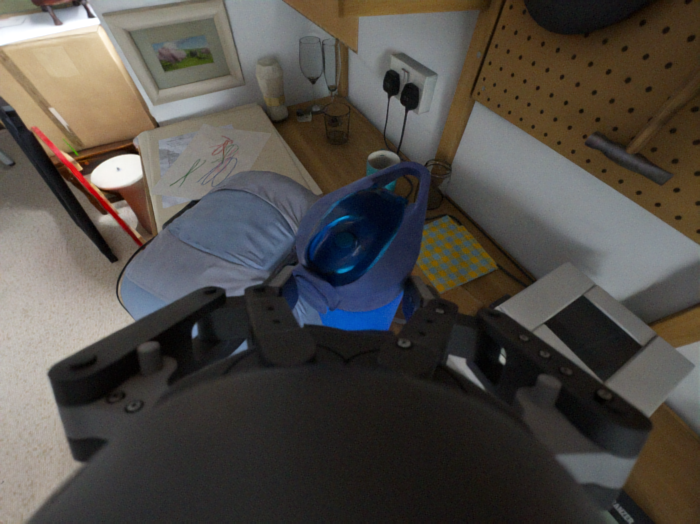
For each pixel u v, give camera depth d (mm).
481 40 474
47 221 1845
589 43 348
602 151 351
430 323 87
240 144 757
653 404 313
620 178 376
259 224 318
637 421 58
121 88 1455
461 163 664
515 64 437
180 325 86
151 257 291
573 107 392
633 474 393
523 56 422
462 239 631
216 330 108
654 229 390
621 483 60
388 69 762
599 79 354
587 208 458
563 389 68
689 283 378
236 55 789
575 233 491
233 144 756
